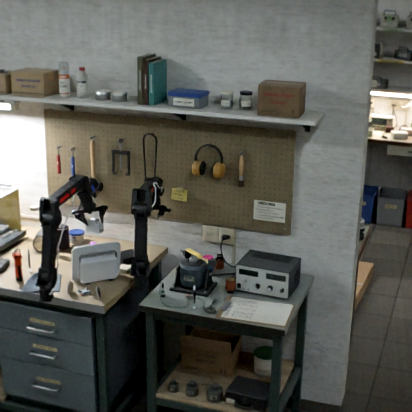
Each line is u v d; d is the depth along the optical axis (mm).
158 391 3617
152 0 3599
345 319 3789
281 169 3626
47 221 3271
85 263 3468
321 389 3960
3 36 3928
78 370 3510
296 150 3599
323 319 3829
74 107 3920
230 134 3656
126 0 3642
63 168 4027
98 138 3901
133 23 3668
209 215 3829
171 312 3371
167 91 3722
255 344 4006
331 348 3865
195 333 3953
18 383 3664
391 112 6965
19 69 3810
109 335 3598
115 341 3674
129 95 3796
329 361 3893
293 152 3580
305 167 3611
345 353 3849
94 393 3523
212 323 3319
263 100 3365
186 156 3769
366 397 4154
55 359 3535
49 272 3305
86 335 3429
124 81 3781
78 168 3996
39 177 4127
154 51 3678
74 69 3851
